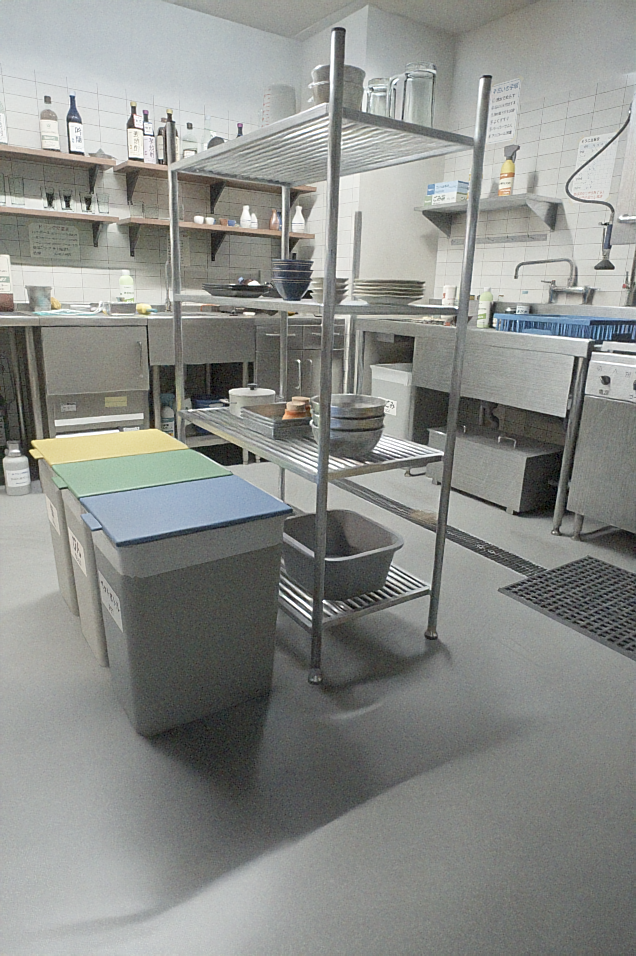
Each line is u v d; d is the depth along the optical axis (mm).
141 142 3174
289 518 1944
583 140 3005
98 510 1382
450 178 3734
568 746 1439
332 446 1615
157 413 3221
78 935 986
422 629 1917
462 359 1623
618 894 1086
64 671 1649
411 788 1301
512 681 1675
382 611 2016
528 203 3059
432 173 3721
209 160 1836
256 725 1472
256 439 1829
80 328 2882
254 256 3911
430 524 2790
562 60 3041
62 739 1405
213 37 3433
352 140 1535
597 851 1169
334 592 1727
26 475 2969
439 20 3358
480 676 1691
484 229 3575
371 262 3642
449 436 1682
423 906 1052
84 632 1792
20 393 3302
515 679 1684
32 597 2026
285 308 1489
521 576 2304
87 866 1102
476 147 1475
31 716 1475
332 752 1395
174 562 1315
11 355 3238
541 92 3158
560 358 2551
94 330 2920
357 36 3306
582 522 2636
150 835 1169
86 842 1150
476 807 1259
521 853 1159
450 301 3446
